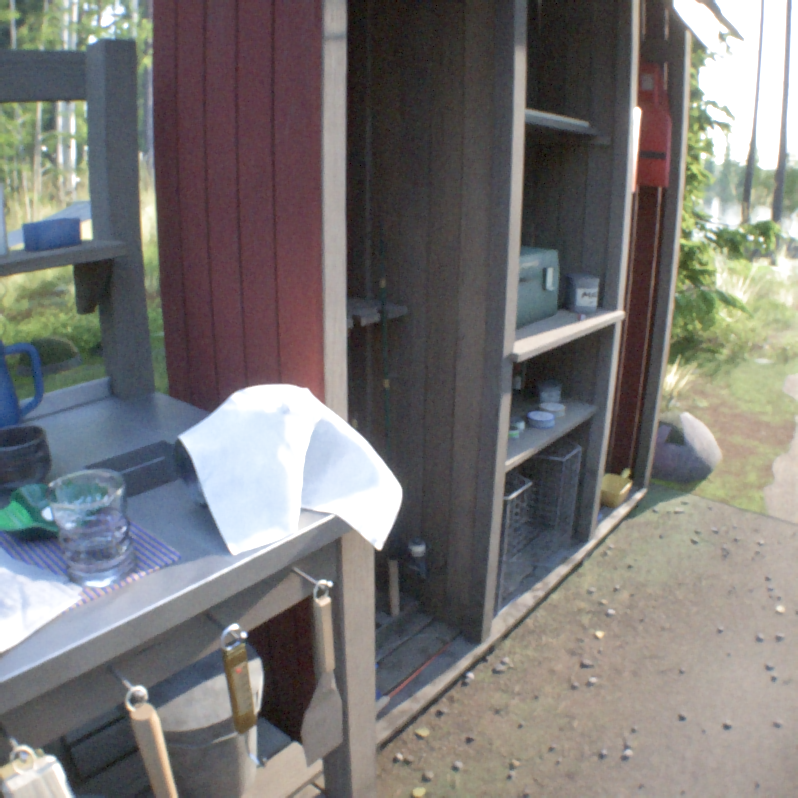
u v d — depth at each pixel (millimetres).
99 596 619
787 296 6905
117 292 1112
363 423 1811
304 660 1286
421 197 1524
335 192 980
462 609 1776
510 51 1264
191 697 981
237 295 1120
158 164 1185
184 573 668
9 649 530
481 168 1404
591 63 1808
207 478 742
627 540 2358
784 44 10052
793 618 1863
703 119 4377
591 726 1517
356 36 1493
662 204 2332
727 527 2422
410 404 1709
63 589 614
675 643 1801
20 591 588
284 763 1161
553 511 2311
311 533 769
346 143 1577
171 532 745
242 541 724
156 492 838
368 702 1013
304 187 957
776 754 1365
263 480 764
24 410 959
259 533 736
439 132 1445
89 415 1097
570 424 1941
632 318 2531
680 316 3646
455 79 1381
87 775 1084
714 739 1438
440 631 1798
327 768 1063
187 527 757
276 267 1045
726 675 1652
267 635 1353
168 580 655
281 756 1177
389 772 1396
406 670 1646
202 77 1045
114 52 983
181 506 805
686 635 1832
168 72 1103
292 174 966
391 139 1533
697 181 4204
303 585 837
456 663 1672
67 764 1049
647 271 2441
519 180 1374
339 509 804
